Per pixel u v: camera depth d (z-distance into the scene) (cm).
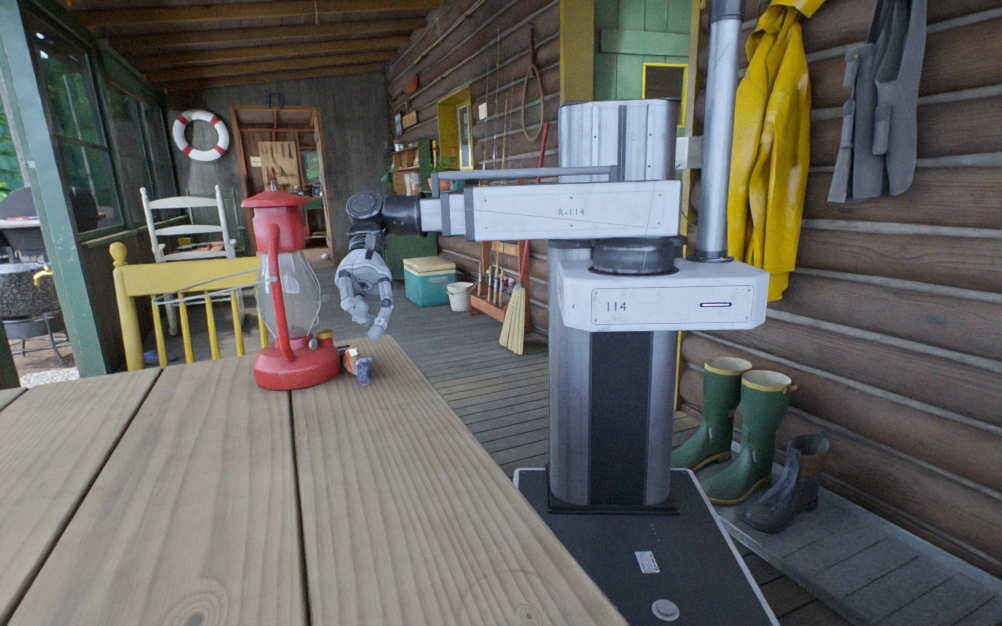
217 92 597.1
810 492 155.1
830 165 157.3
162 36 410.9
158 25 392.2
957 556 137.1
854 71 127.5
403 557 40.1
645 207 86.0
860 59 128.9
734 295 83.5
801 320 171.5
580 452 118.4
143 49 443.8
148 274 121.8
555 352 115.4
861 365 151.6
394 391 72.8
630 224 86.9
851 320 153.8
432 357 313.3
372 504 46.9
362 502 47.3
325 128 650.6
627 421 115.7
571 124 102.7
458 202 89.2
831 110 153.7
